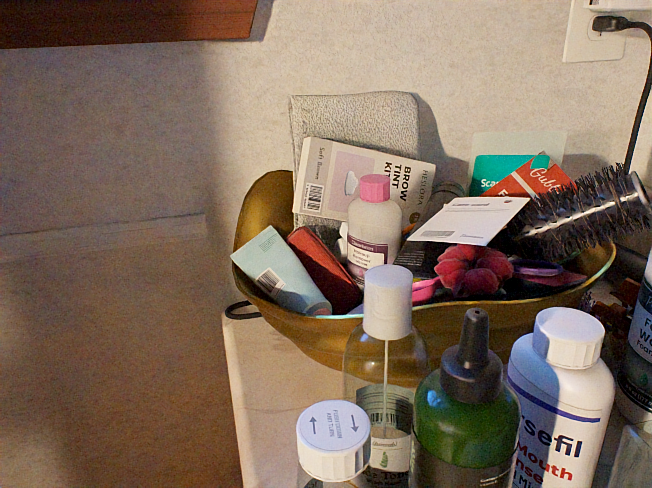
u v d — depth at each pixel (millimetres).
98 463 718
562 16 622
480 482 264
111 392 678
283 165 612
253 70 561
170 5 505
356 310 463
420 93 617
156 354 672
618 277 659
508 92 644
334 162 545
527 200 486
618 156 724
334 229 585
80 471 716
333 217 549
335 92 592
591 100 677
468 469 260
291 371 548
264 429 476
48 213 569
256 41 550
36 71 513
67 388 660
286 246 550
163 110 555
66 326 627
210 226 620
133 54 527
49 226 575
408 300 428
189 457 752
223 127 578
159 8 503
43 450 688
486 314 253
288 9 546
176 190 593
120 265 612
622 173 438
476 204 511
